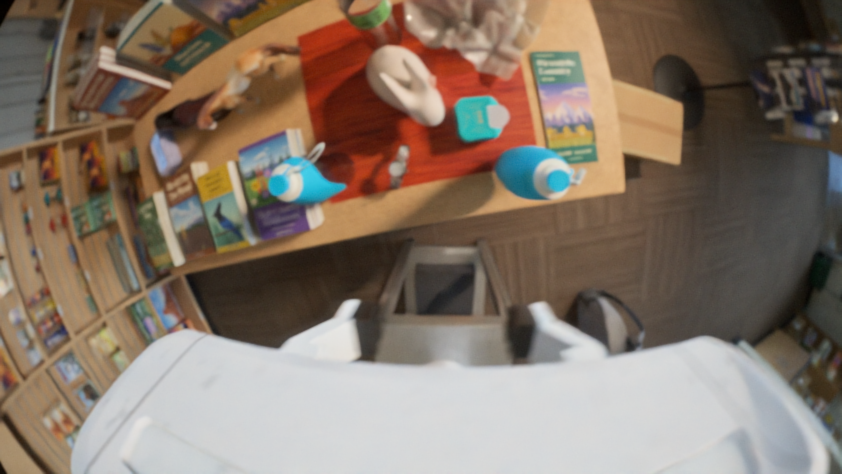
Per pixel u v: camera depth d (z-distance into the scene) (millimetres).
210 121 369
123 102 346
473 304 1231
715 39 837
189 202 492
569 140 474
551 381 57
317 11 403
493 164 501
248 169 461
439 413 51
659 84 1029
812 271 1266
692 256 1363
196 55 391
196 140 495
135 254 1250
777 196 1129
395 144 496
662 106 839
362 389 56
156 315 1188
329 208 545
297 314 1602
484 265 1099
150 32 234
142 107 420
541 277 1447
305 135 495
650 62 1004
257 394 50
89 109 259
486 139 464
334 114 479
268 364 60
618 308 1503
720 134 1075
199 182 461
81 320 678
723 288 1436
